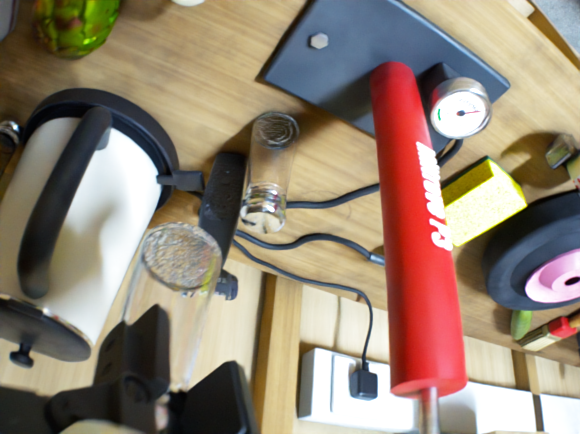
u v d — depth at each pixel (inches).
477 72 12.84
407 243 8.80
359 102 14.33
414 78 13.00
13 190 12.85
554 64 12.55
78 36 10.36
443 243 8.76
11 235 11.71
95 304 12.85
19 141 16.06
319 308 27.03
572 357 34.50
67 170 10.53
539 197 17.88
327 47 12.73
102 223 13.47
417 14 11.61
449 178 17.50
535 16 34.66
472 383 28.22
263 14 12.42
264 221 13.23
